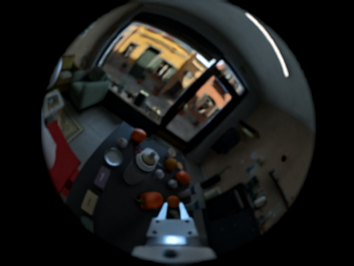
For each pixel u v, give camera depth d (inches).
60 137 4.26
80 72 20.19
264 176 33.15
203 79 62.93
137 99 57.83
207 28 33.02
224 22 17.27
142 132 17.80
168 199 11.16
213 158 88.90
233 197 32.87
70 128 19.99
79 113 29.91
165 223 2.59
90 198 3.00
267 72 31.33
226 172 65.12
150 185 12.38
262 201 18.16
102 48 31.39
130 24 25.80
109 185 7.38
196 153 92.59
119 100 54.54
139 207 7.75
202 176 82.27
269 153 39.07
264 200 17.53
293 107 20.86
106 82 39.99
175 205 10.32
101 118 45.91
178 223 2.63
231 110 76.32
